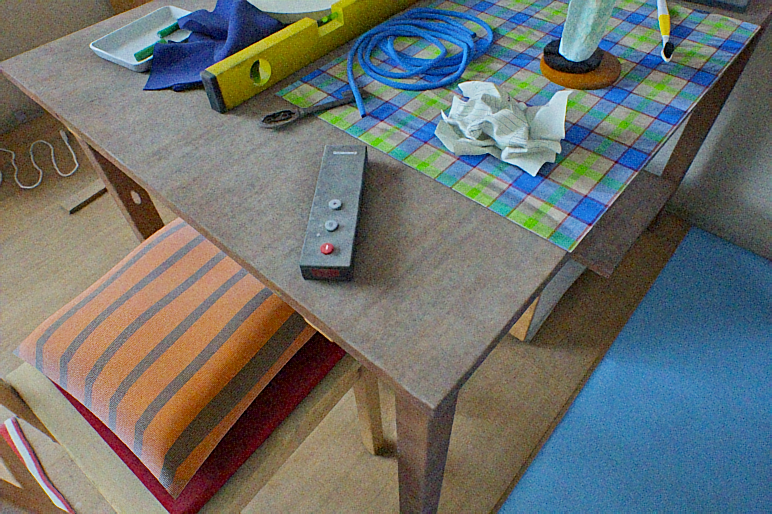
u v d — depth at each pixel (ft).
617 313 4.283
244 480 2.089
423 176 1.785
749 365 3.964
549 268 1.503
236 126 2.012
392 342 1.359
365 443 3.522
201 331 2.077
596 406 3.791
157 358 2.005
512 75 2.178
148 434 1.859
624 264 4.617
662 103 2.012
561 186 1.723
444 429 1.884
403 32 2.391
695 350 4.063
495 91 1.864
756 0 2.562
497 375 3.953
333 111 2.049
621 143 1.860
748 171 4.301
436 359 1.322
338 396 2.563
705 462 3.509
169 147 1.938
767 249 4.591
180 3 2.756
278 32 2.160
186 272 2.287
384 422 3.741
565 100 1.773
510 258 1.533
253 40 2.283
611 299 4.376
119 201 3.013
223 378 1.983
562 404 3.786
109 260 4.848
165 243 2.397
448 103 2.059
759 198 4.372
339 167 1.719
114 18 2.664
